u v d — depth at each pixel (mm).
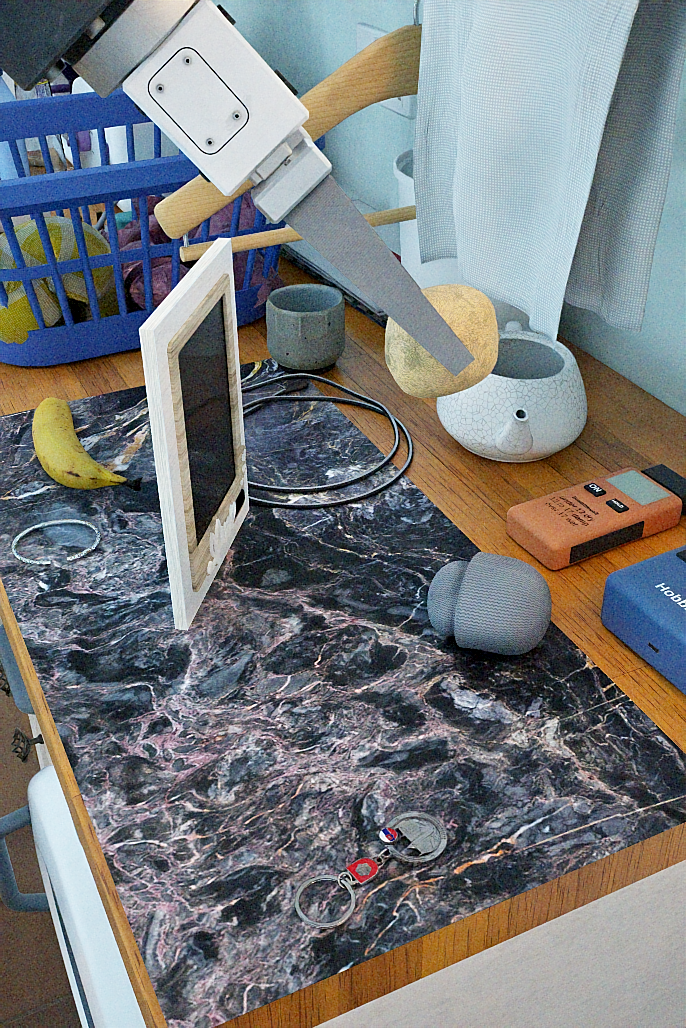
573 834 621
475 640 725
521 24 685
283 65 1644
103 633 770
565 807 637
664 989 735
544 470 943
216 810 638
